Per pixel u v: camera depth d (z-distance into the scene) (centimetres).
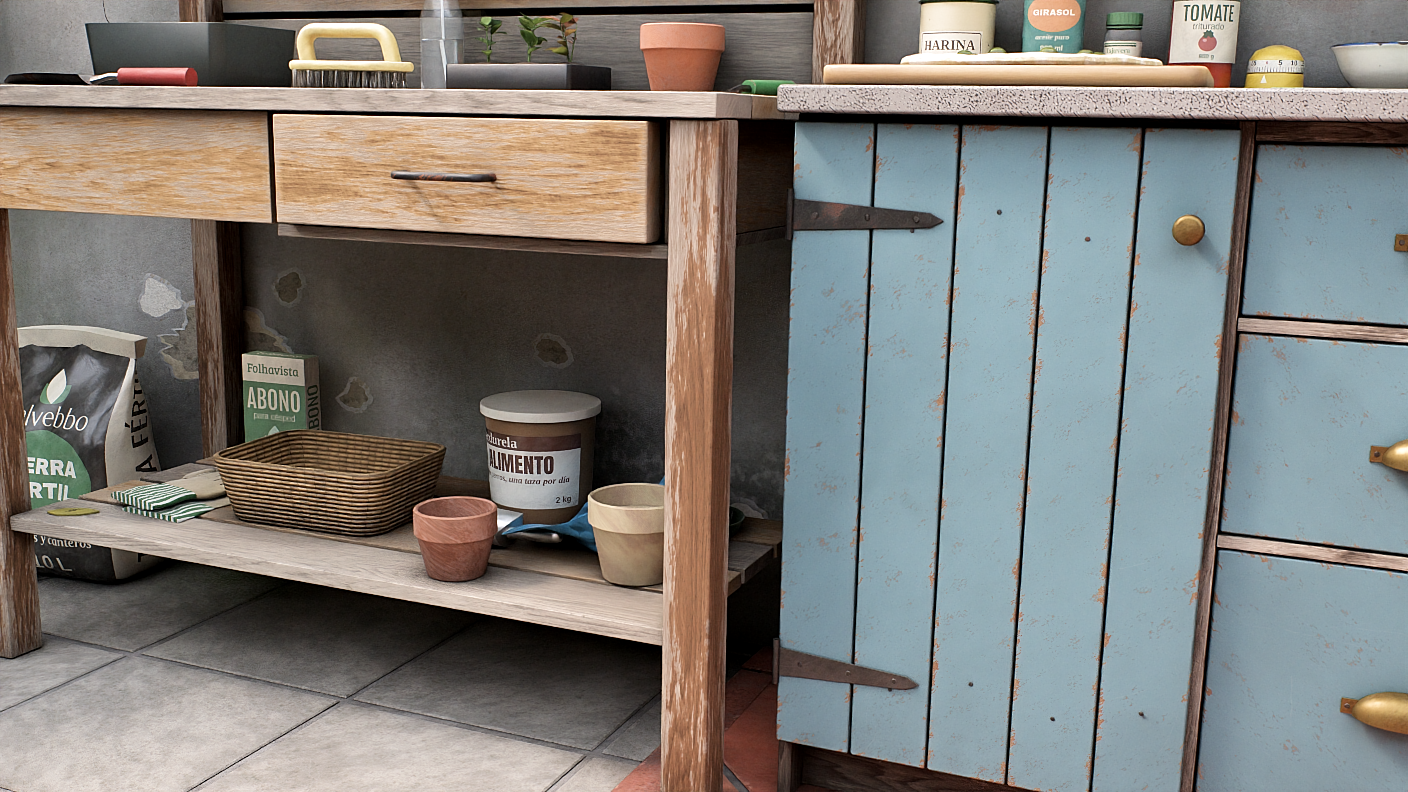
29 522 203.9
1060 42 177.0
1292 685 144.2
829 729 163.9
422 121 162.7
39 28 256.5
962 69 144.2
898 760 161.1
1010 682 154.3
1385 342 136.0
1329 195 134.8
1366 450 137.5
